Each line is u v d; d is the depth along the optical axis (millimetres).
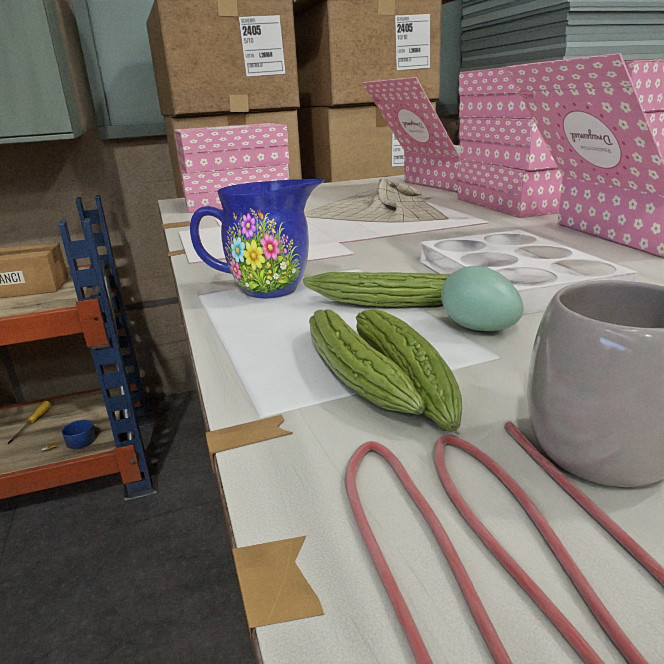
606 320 336
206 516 1551
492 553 261
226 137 1101
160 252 1992
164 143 1859
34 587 1347
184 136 1073
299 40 1676
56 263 1571
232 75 1379
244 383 435
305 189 576
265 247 573
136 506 1605
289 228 578
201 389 430
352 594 246
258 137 1122
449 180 1206
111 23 1676
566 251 731
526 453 334
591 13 1535
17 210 1792
